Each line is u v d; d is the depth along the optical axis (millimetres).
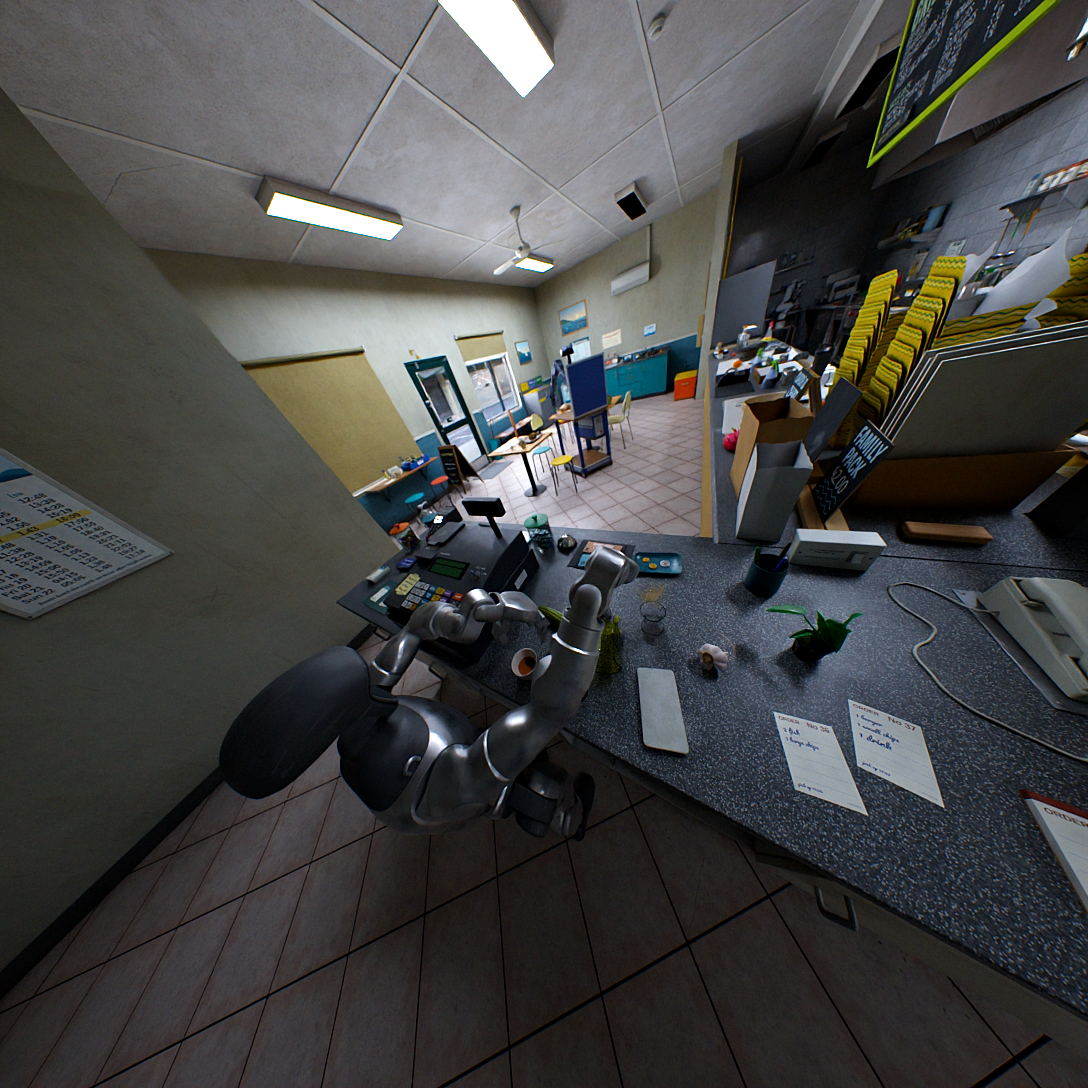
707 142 3017
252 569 1520
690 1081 600
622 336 6179
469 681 1202
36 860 1063
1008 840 305
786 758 406
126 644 1190
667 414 4861
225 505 1405
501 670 663
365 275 3223
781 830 354
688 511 2319
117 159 1409
